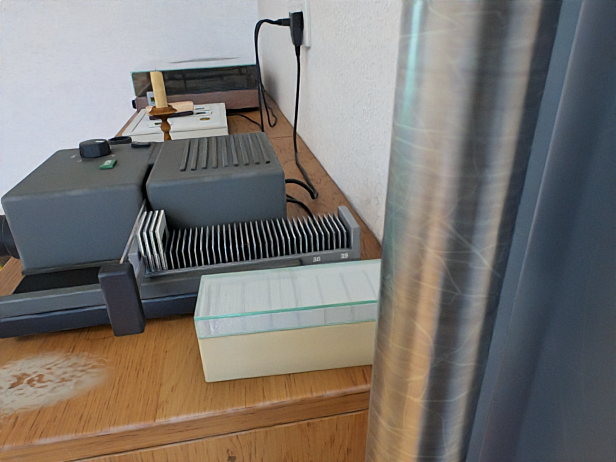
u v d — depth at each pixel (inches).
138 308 12.90
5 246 17.98
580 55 3.99
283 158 35.48
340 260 17.38
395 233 3.75
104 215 17.75
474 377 4.08
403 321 3.91
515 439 5.22
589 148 3.86
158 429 12.72
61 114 68.95
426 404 4.11
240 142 22.09
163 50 67.76
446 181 3.27
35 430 12.56
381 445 4.64
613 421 4.15
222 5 66.67
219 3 66.50
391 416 4.37
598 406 4.22
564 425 4.53
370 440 4.84
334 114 28.29
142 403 13.26
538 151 5.93
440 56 3.00
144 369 14.56
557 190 4.30
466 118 3.06
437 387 4.02
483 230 3.39
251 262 16.77
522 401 5.04
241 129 45.50
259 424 13.30
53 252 18.01
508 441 5.36
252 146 21.25
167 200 17.94
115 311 12.75
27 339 16.27
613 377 4.05
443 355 3.88
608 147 3.68
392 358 4.14
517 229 6.48
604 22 3.63
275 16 49.79
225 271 16.31
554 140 4.43
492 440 5.80
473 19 2.82
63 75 66.86
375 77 20.02
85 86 67.95
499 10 2.78
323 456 14.31
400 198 3.60
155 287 15.94
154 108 25.79
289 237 16.94
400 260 3.75
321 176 31.09
